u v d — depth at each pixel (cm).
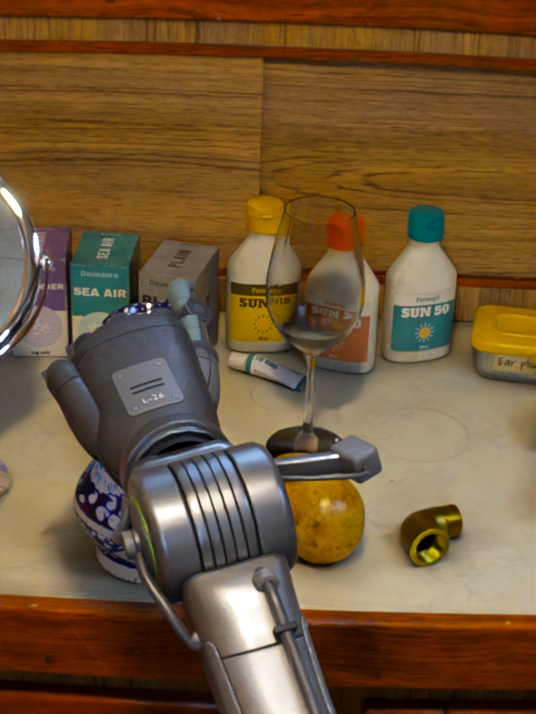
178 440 81.7
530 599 111.4
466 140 143.4
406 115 142.4
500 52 137.3
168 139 143.2
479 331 140.1
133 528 76.8
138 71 140.0
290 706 70.7
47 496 121.9
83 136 143.3
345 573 114.0
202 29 137.2
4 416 132.6
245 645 71.8
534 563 115.5
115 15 135.9
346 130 143.3
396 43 137.3
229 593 72.8
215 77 140.1
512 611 110.1
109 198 146.4
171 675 106.1
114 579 112.4
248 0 134.9
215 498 74.6
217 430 83.3
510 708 109.4
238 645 71.9
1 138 143.6
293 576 113.5
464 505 122.5
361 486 124.6
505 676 105.4
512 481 125.8
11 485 123.1
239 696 71.3
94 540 110.7
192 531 73.9
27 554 114.7
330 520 111.0
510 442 131.3
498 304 150.2
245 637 71.9
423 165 144.8
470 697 110.4
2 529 117.5
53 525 118.3
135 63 139.6
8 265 112.8
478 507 122.3
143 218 147.4
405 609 110.2
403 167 145.0
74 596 110.4
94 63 139.7
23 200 146.7
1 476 123.1
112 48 138.4
